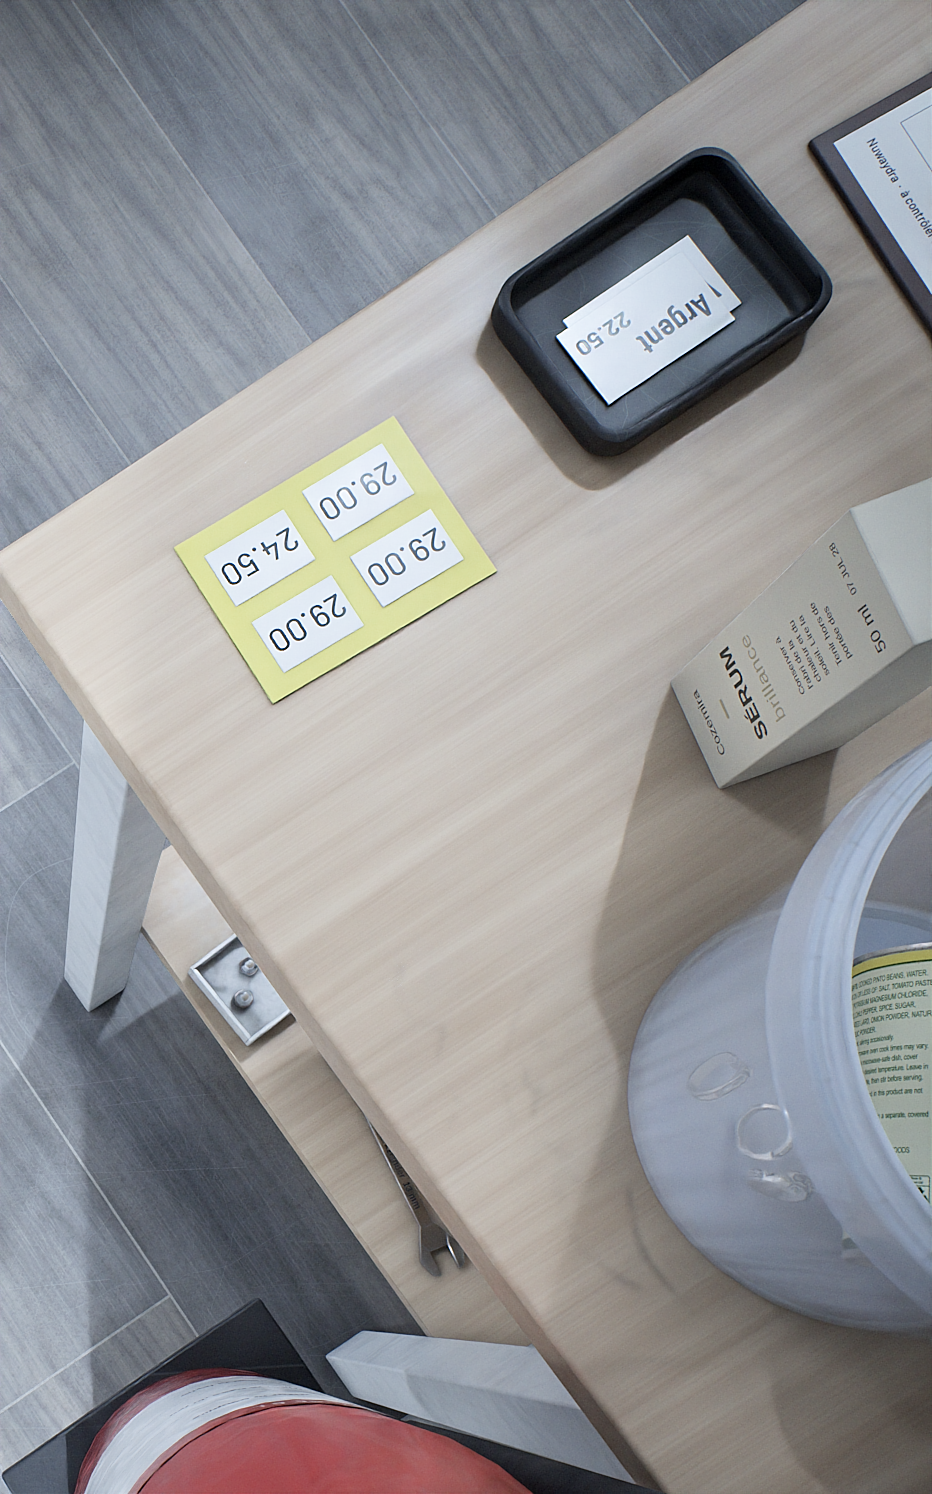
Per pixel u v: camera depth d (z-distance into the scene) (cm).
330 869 62.1
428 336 65.8
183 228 155.2
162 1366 87.2
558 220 66.4
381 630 63.6
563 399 63.8
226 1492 48.6
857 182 65.9
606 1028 60.8
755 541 63.9
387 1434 49.8
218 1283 138.2
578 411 63.4
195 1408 63.8
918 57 67.0
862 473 64.2
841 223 66.0
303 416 65.3
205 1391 69.0
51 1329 137.9
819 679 54.2
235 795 62.7
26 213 155.9
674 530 64.1
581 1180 59.9
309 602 63.8
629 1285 59.2
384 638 63.7
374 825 62.4
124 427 152.1
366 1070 60.8
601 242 65.6
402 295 66.1
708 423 64.8
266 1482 48.1
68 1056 142.0
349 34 157.9
